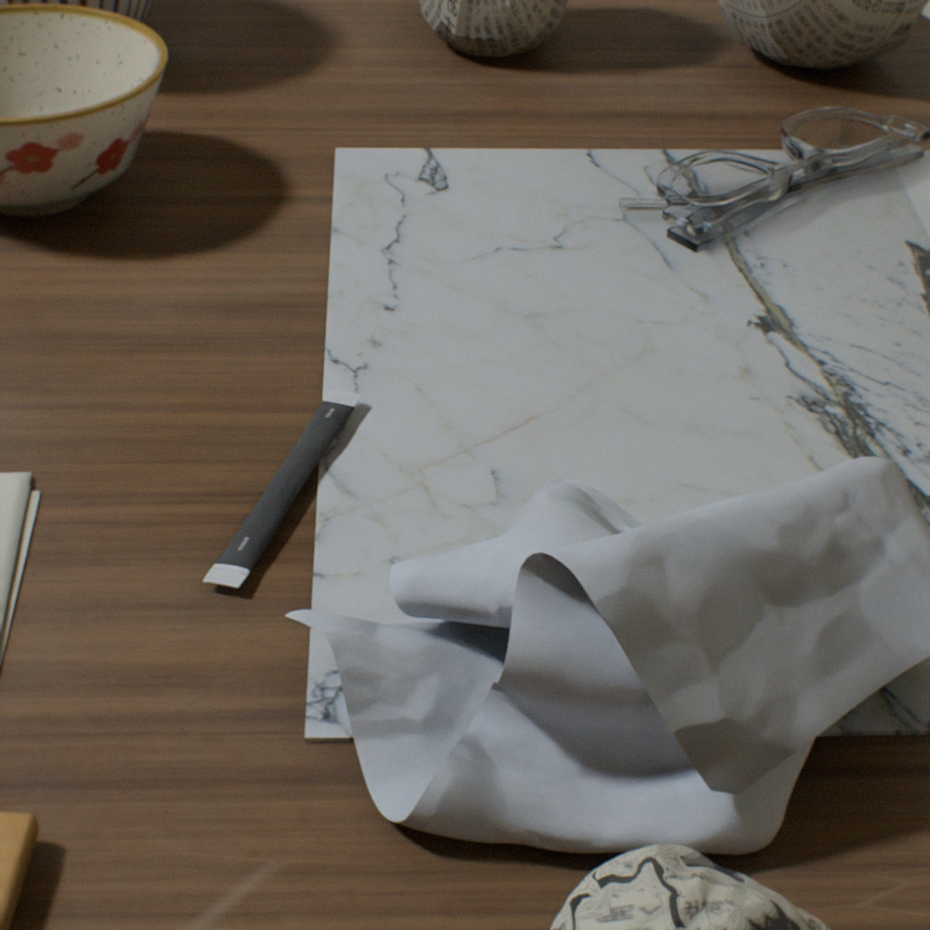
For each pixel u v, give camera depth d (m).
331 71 0.899
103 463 0.628
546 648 0.478
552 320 0.709
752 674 0.480
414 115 0.860
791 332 0.706
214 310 0.712
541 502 0.548
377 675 0.514
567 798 0.487
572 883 0.481
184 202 0.784
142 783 0.506
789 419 0.657
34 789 0.503
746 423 0.655
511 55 0.916
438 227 0.768
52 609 0.565
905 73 0.914
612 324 0.708
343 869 0.483
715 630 0.478
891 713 0.534
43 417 0.650
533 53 0.923
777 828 0.489
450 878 0.481
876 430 0.653
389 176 0.805
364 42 0.929
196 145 0.829
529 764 0.494
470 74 0.900
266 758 0.515
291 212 0.779
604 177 0.809
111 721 0.526
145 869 0.481
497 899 0.476
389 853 0.488
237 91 0.877
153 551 0.589
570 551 0.474
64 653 0.549
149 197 0.787
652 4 0.980
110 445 0.637
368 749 0.509
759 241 0.765
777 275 0.742
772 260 0.752
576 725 0.496
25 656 0.547
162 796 0.502
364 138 0.839
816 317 0.716
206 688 0.538
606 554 0.473
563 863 0.486
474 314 0.711
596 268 0.743
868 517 0.488
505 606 0.512
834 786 0.512
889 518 0.490
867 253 0.759
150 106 0.757
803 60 0.894
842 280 0.740
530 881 0.481
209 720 0.527
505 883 0.480
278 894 0.475
